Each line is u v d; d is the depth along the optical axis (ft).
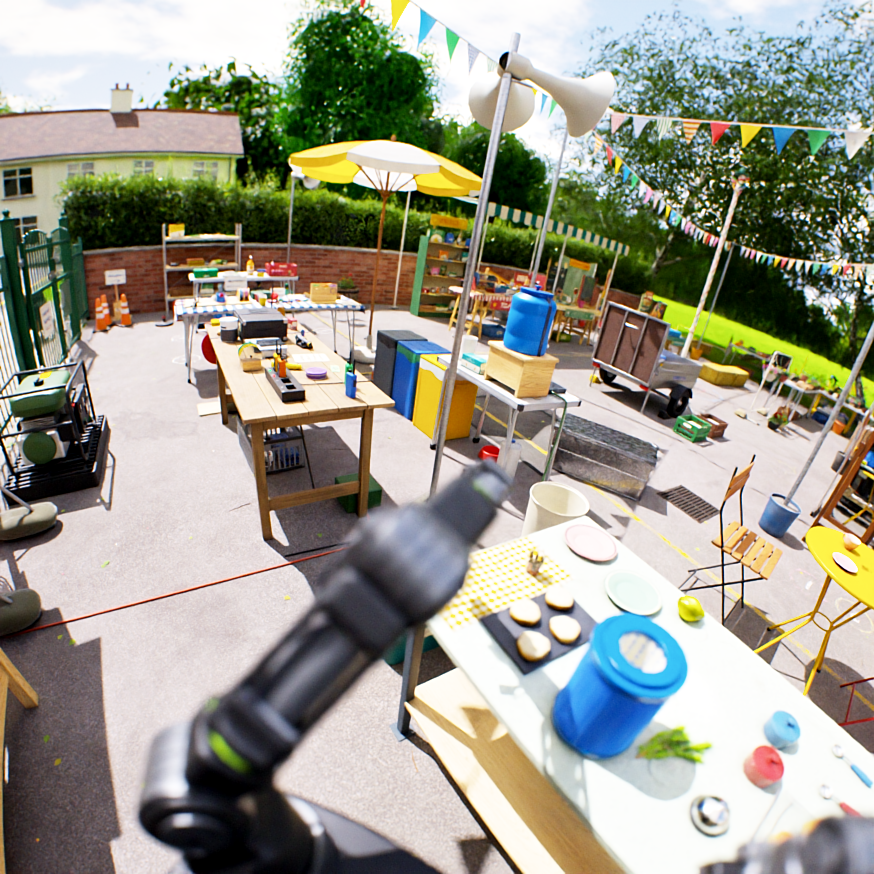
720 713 2.756
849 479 9.605
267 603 5.910
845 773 2.343
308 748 4.335
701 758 2.406
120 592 5.354
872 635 7.590
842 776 2.322
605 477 10.582
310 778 4.057
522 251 32.353
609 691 2.065
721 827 1.952
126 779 3.422
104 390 10.666
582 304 25.135
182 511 7.113
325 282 24.311
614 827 2.023
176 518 6.928
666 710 2.738
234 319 7.902
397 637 1.091
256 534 7.049
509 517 8.887
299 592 6.217
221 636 5.261
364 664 1.238
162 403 10.494
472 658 2.885
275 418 5.542
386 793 4.106
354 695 5.032
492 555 3.836
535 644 2.946
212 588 5.883
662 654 2.223
